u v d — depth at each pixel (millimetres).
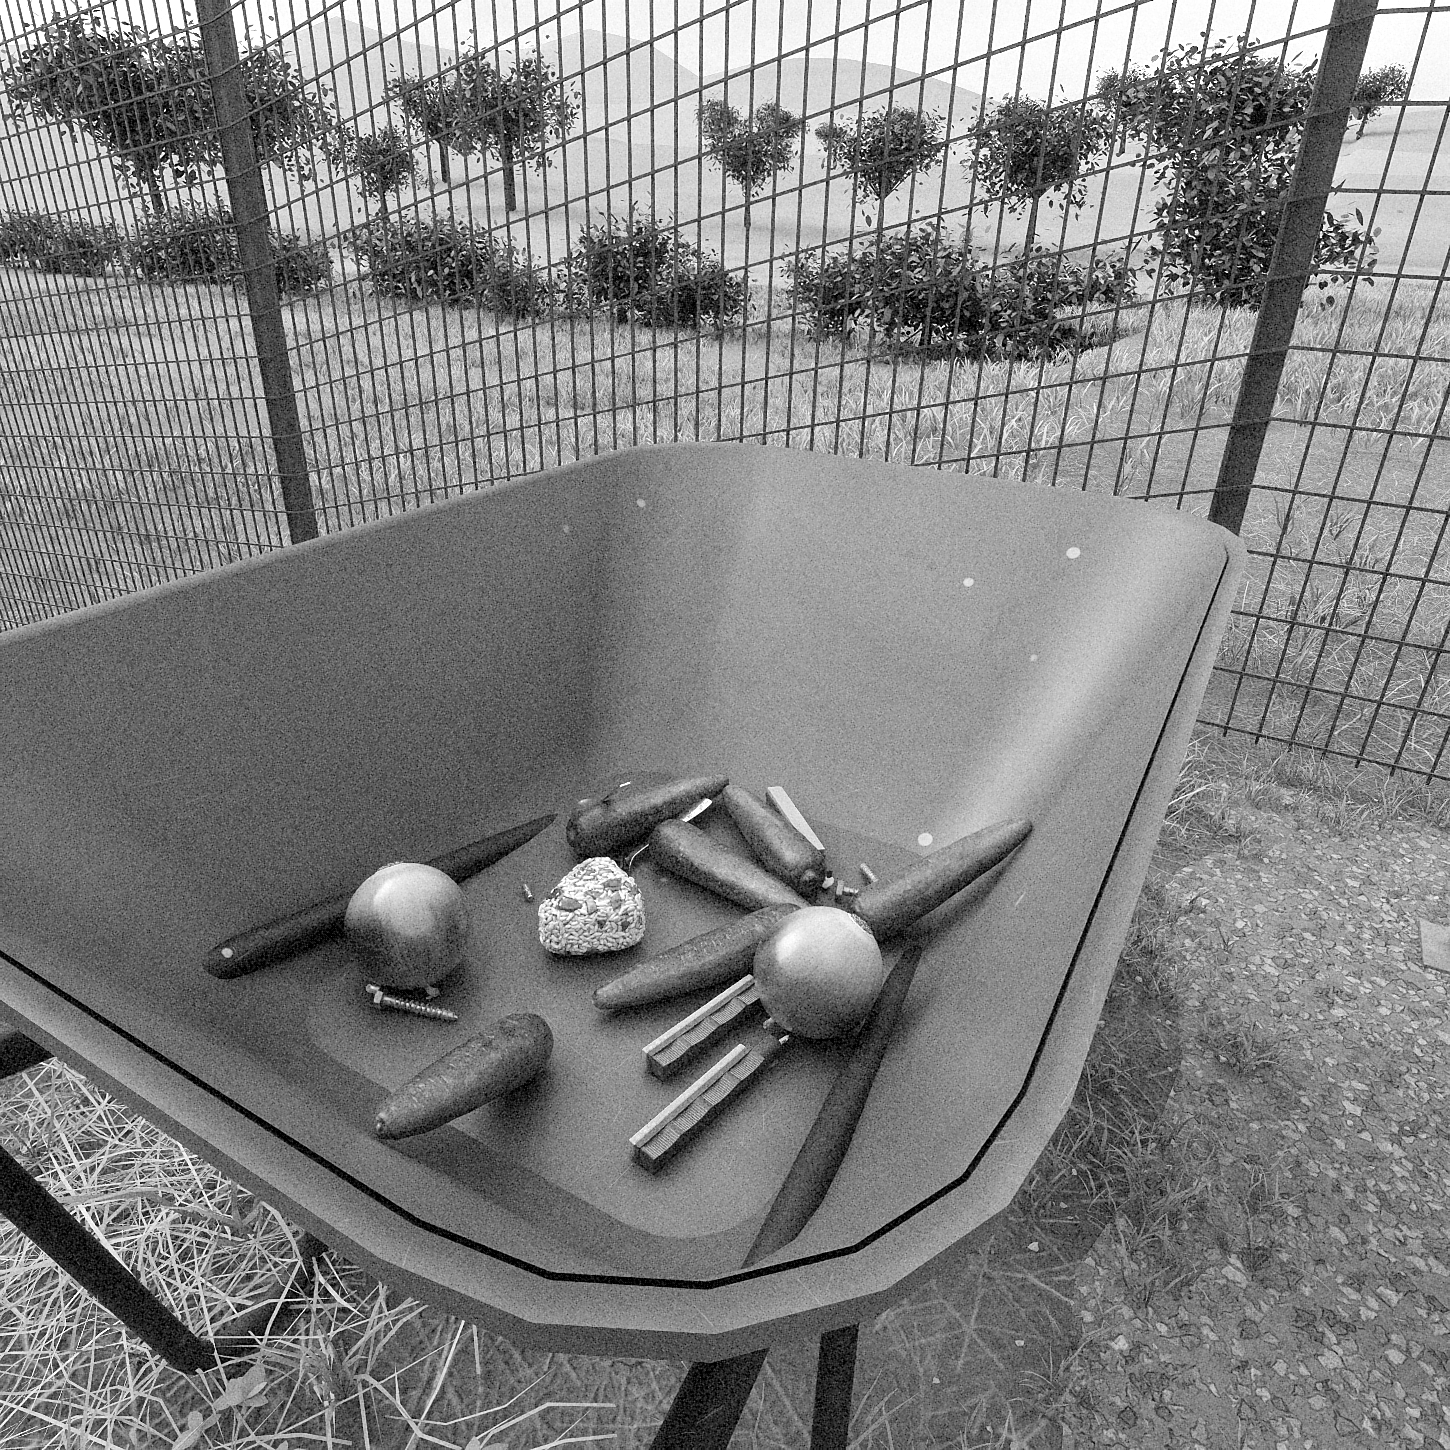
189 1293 777
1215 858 1389
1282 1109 993
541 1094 573
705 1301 224
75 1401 718
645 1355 224
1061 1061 291
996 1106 294
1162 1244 857
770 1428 718
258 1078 411
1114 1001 1129
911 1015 608
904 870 703
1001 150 46587
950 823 808
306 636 691
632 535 988
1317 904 1300
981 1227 243
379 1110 449
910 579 920
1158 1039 1077
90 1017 298
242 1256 825
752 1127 556
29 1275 803
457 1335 767
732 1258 463
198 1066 313
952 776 830
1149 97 39797
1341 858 1397
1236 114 38119
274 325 2443
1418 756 1682
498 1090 523
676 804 812
